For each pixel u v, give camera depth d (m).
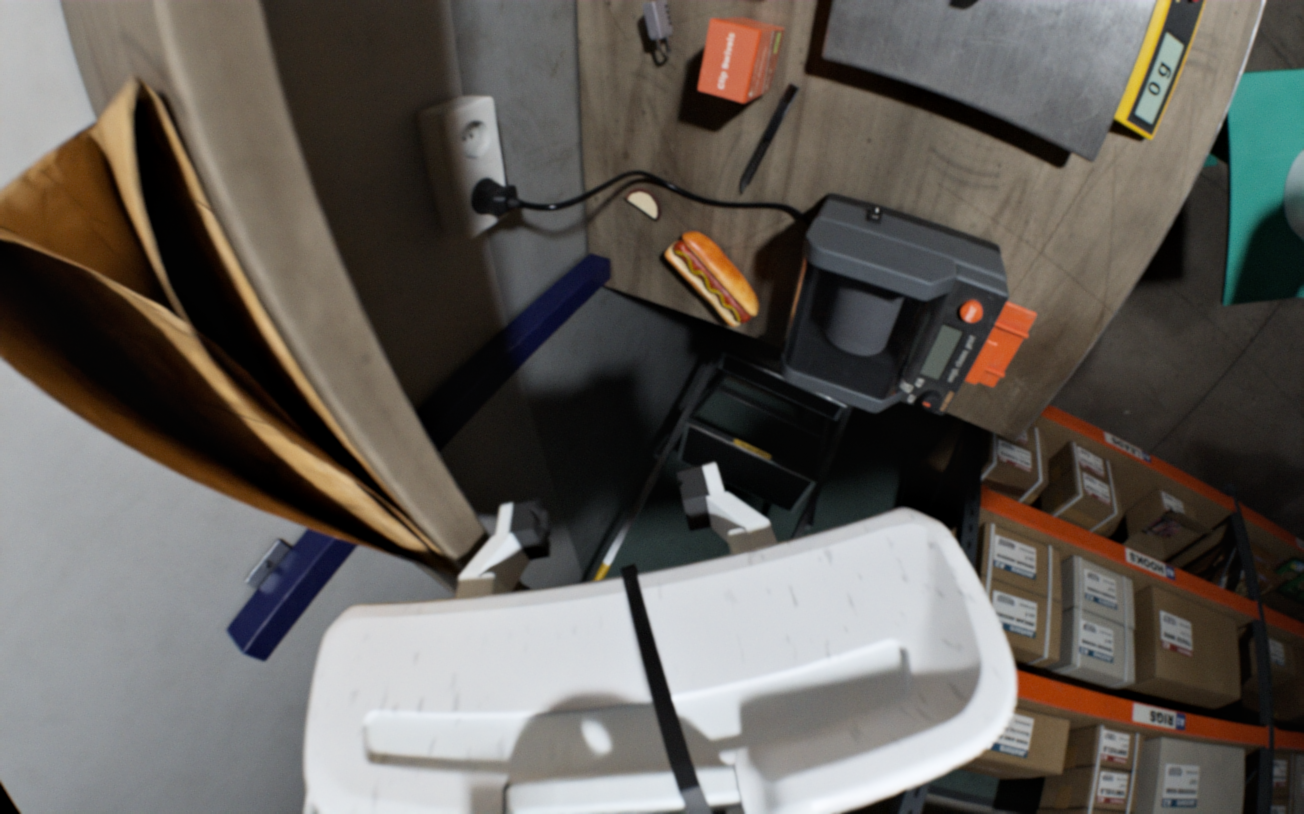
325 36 0.238
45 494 0.133
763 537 0.135
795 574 0.114
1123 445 1.180
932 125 0.388
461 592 0.134
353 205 0.339
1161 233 0.306
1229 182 0.284
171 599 0.244
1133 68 0.214
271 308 0.070
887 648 0.094
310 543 0.380
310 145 0.276
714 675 0.096
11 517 0.104
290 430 0.100
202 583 0.277
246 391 0.092
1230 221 0.306
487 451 0.686
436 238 0.448
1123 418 1.212
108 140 0.070
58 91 0.083
